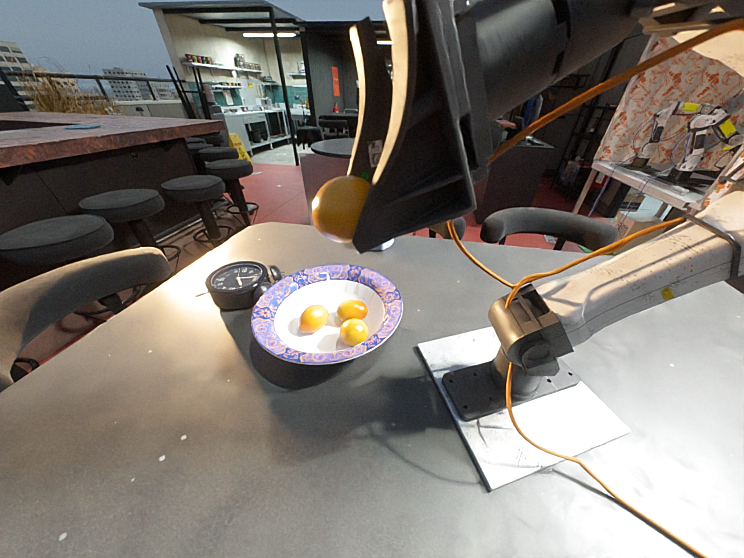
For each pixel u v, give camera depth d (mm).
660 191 1616
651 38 1839
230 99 6290
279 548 248
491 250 731
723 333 490
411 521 266
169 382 385
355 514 269
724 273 242
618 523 268
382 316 454
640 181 1779
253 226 824
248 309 515
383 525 263
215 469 298
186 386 380
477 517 270
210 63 5464
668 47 1864
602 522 268
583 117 4583
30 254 1178
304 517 267
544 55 138
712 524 269
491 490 284
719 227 235
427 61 113
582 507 278
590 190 4100
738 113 1966
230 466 301
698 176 1919
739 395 388
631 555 250
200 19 5251
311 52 5499
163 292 552
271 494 281
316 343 440
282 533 257
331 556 245
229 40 6056
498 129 2868
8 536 251
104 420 339
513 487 291
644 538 259
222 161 2550
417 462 308
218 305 504
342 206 161
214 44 5689
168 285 571
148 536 253
